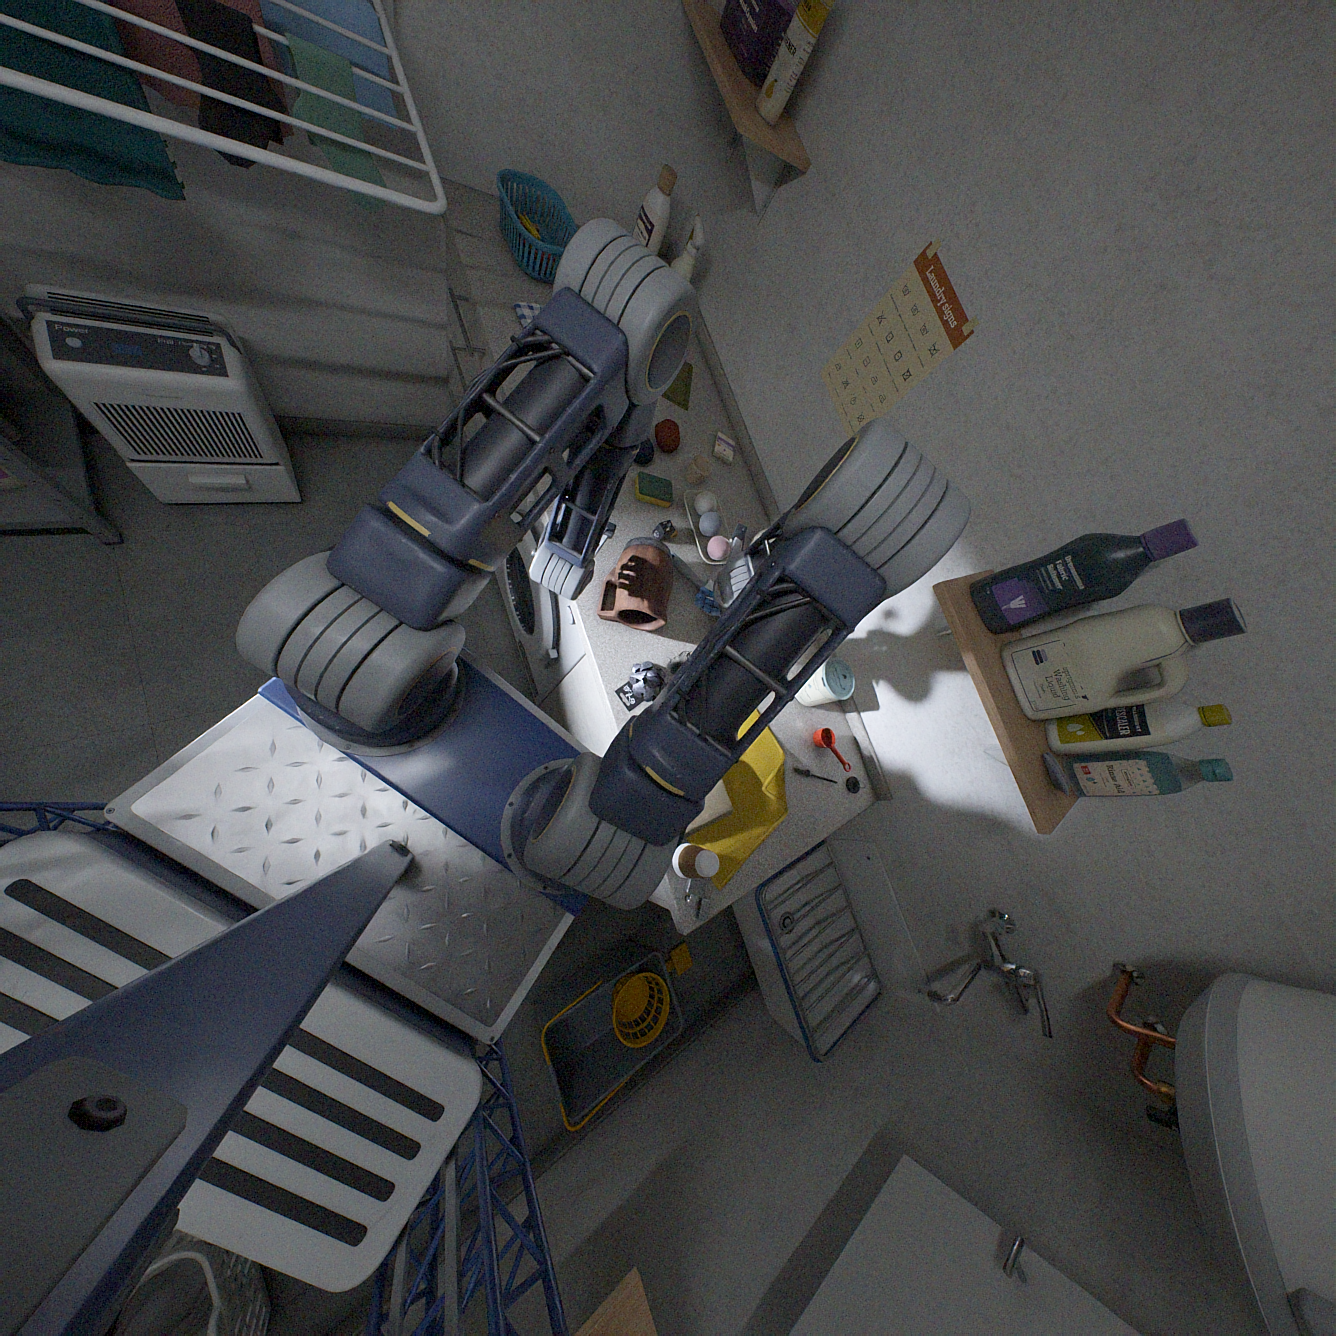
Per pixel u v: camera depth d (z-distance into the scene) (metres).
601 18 0.911
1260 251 0.550
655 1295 0.913
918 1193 0.791
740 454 1.324
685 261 1.178
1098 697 0.676
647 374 0.367
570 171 1.129
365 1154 0.372
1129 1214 0.786
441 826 0.510
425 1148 0.391
